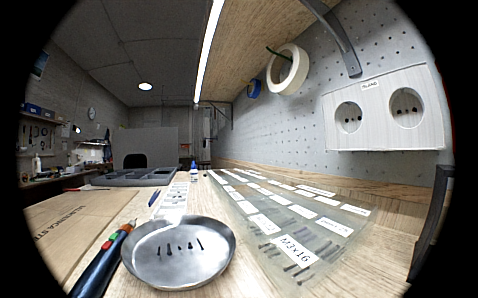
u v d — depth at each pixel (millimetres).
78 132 1319
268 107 360
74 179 920
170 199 236
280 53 222
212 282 71
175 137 2020
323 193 155
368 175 122
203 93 536
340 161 168
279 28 191
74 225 77
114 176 376
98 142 1822
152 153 1893
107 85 1931
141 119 3732
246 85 478
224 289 65
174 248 100
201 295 57
